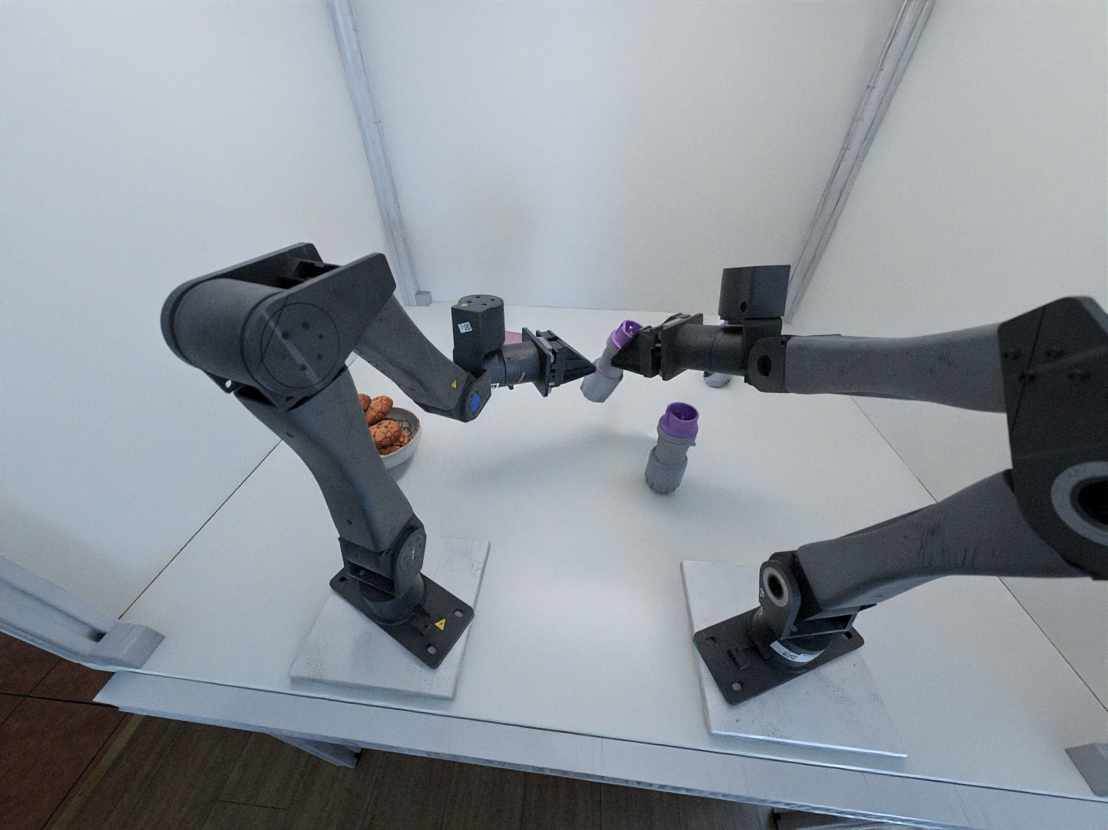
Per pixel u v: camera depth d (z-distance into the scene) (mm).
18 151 374
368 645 450
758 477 668
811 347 332
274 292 222
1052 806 360
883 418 750
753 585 505
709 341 481
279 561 548
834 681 423
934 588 518
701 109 856
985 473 556
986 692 427
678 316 567
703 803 948
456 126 924
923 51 713
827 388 319
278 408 244
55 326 410
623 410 809
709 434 752
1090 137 462
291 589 517
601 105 870
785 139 874
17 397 385
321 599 507
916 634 474
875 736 386
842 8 736
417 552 428
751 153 897
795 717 398
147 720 1072
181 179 526
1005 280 547
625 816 931
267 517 605
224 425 617
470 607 474
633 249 1063
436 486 653
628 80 837
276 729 417
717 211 982
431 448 722
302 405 253
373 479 337
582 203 1003
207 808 940
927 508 252
